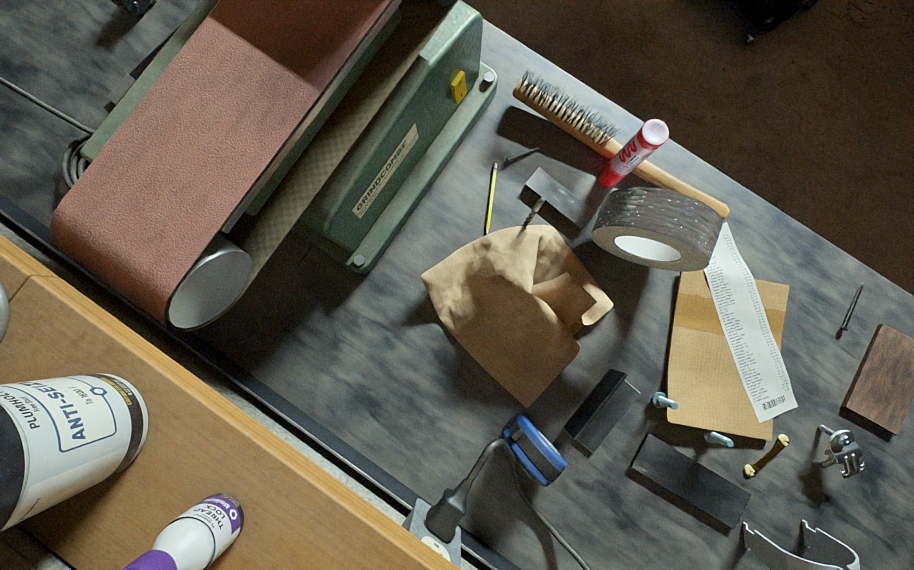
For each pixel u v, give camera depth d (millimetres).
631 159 448
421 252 535
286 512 218
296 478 219
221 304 314
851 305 529
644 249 504
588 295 482
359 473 494
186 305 275
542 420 515
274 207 339
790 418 517
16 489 150
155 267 255
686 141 1489
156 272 255
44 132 548
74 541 216
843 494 508
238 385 478
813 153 1487
